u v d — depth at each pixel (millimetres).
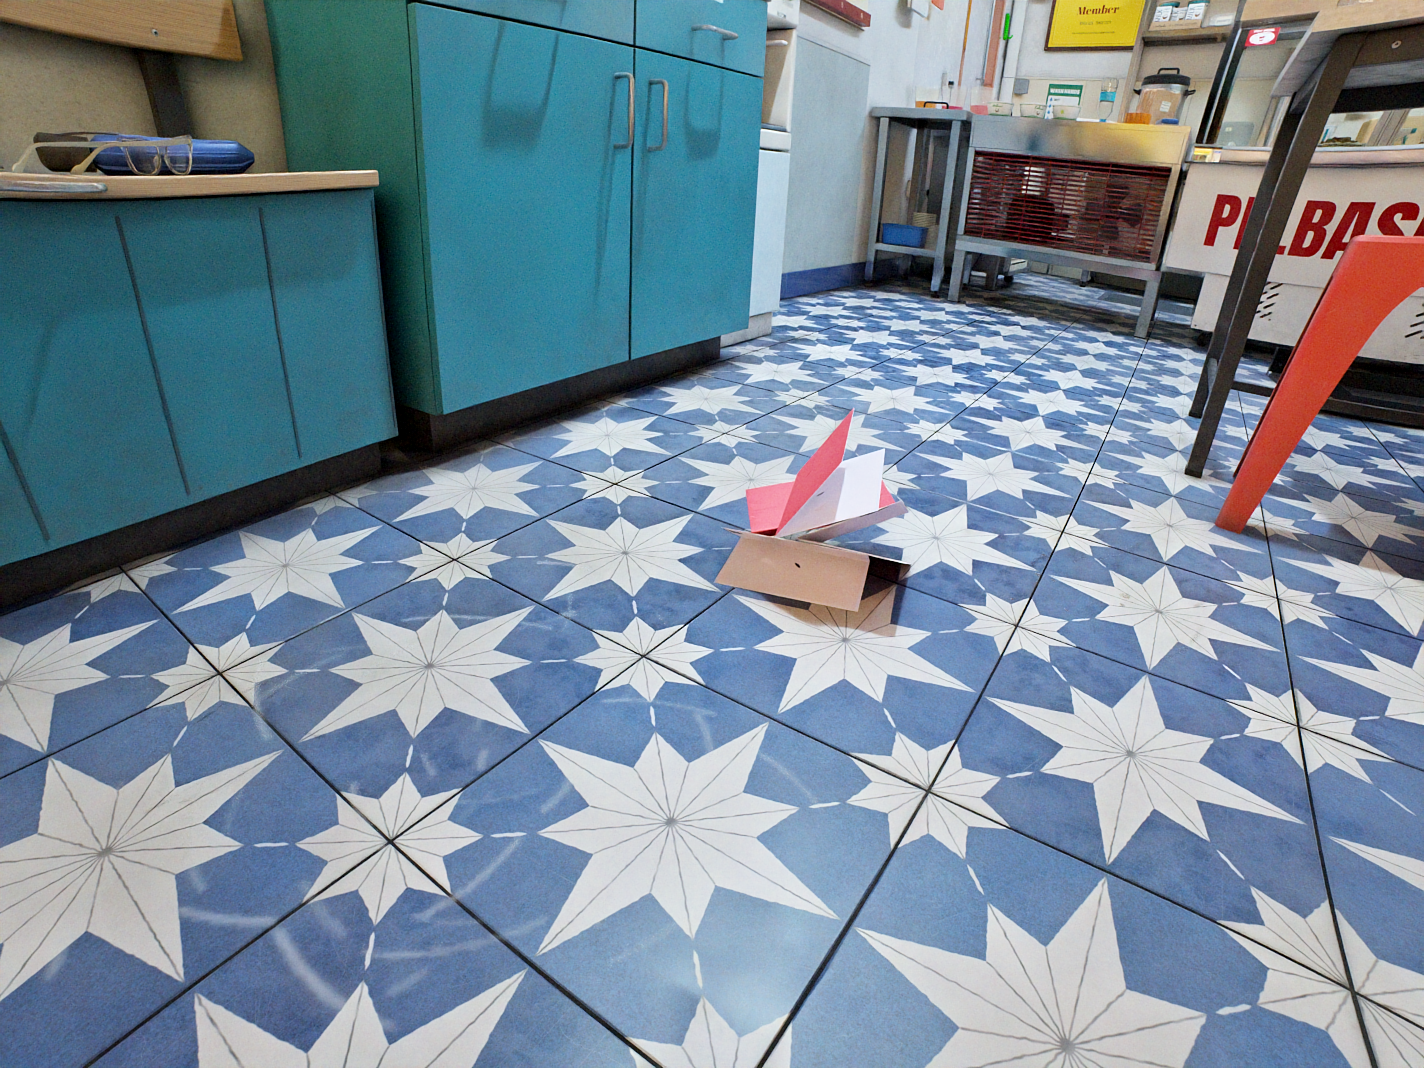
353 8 906
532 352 1208
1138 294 3953
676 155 1345
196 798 515
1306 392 925
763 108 1844
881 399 1556
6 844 467
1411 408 1633
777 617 789
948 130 3166
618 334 1373
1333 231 2130
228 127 1050
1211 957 428
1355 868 491
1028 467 1233
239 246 799
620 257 1311
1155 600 841
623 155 1232
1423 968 429
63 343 683
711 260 1545
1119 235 2483
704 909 465
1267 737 618
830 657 727
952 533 988
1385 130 2386
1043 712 653
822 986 415
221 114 1036
